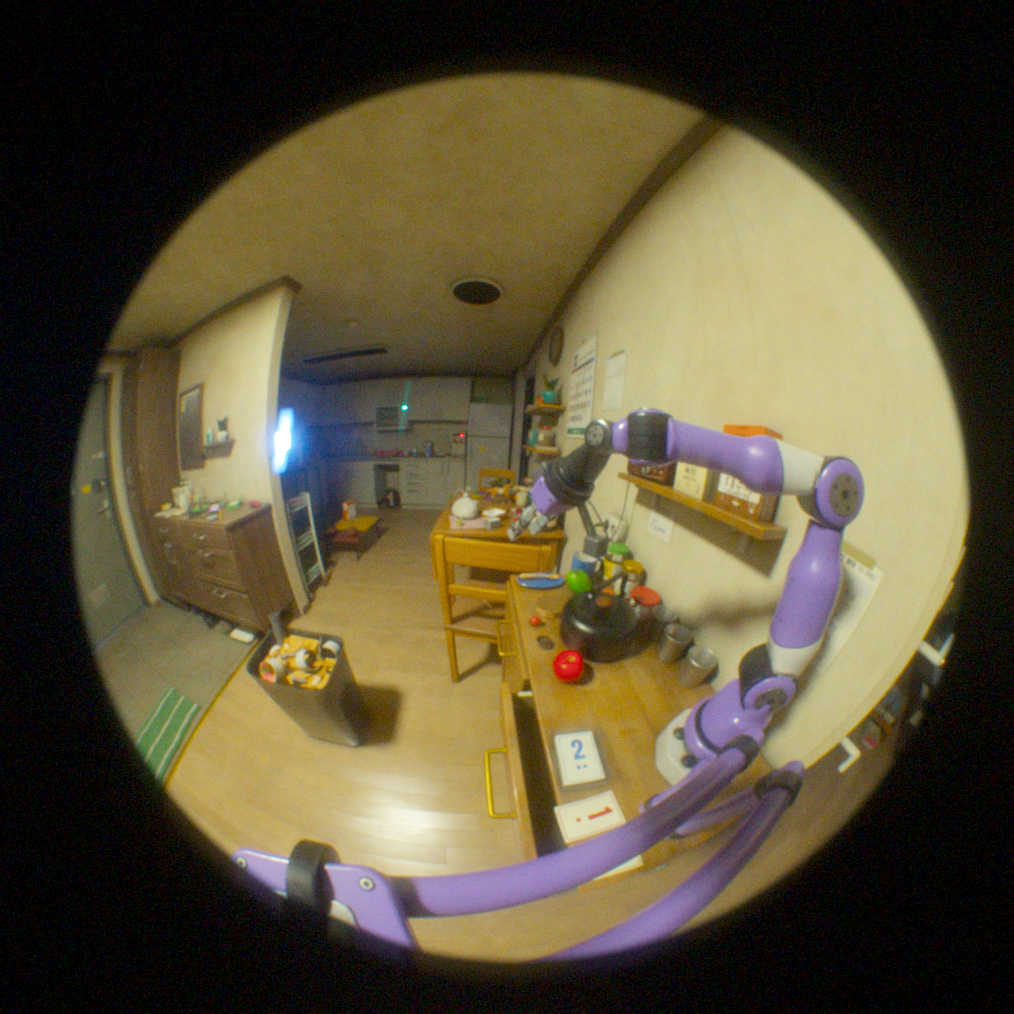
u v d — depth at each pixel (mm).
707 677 404
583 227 646
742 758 66
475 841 410
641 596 611
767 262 173
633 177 296
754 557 347
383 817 423
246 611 899
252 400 900
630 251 592
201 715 357
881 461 105
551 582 783
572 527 1382
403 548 2644
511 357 2939
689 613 507
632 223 512
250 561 927
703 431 187
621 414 858
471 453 3688
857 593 138
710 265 309
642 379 704
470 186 418
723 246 245
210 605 844
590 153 230
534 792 284
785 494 148
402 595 1859
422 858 302
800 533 253
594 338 1019
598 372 1026
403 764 677
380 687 1041
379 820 405
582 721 343
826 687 143
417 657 1301
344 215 412
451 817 495
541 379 2221
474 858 340
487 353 2801
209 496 990
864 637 109
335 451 3947
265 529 1070
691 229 299
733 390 373
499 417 3573
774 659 160
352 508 2604
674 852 95
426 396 3652
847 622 144
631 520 807
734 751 73
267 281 603
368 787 526
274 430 1055
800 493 136
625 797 201
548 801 266
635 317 679
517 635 570
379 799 492
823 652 170
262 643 602
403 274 1021
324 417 3450
